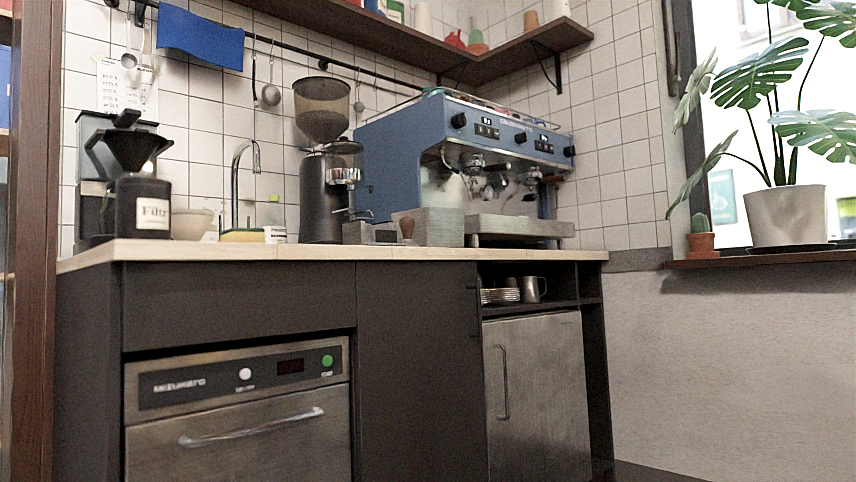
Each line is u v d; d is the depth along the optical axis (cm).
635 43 186.9
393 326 118.9
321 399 106.7
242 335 94.2
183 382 88.2
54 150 126.2
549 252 164.2
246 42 165.0
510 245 216.6
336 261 109.9
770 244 150.2
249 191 161.0
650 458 179.4
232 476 92.6
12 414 116.0
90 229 118.4
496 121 169.4
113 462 80.0
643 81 184.3
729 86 147.0
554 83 212.0
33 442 118.1
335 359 109.6
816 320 146.1
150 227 89.7
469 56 211.2
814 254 138.8
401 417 118.1
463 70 215.6
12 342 117.3
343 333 115.6
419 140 158.7
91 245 107.1
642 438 181.7
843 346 141.5
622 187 189.0
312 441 104.3
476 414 135.7
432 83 224.1
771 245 149.9
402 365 119.7
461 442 130.9
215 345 103.7
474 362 137.1
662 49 186.1
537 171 188.5
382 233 118.1
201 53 147.6
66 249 126.5
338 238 155.6
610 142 193.0
